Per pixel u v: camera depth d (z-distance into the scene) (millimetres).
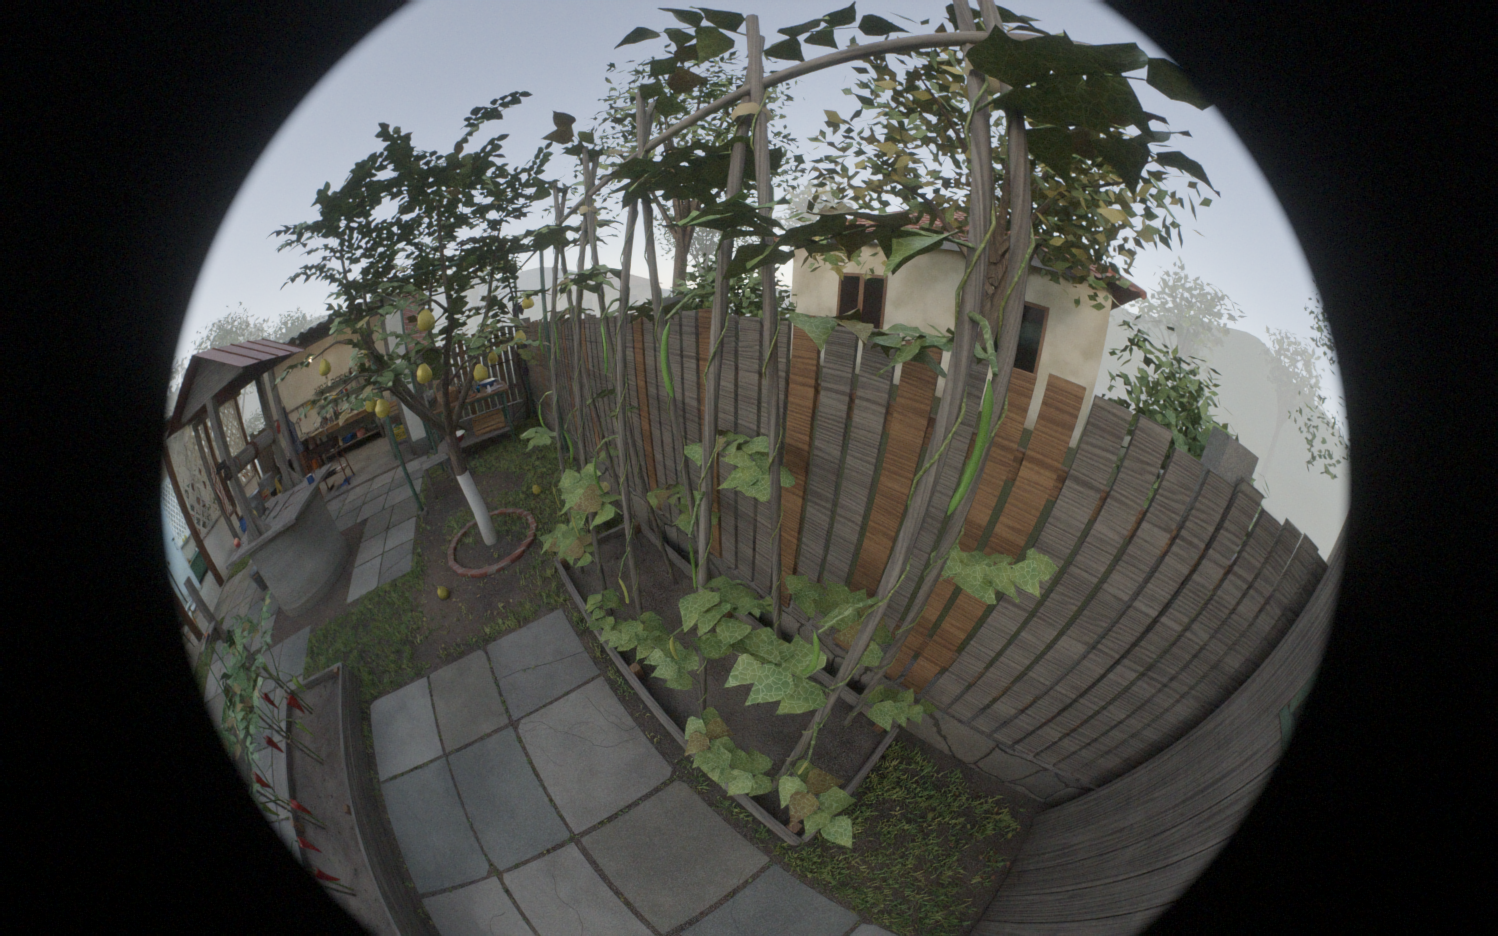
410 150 361
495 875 380
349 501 2261
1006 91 103
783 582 1409
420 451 3382
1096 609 520
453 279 1050
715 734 922
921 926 340
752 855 720
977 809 746
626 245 641
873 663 758
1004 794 769
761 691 521
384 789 414
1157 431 342
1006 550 691
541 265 2311
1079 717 561
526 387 4369
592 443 2683
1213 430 262
